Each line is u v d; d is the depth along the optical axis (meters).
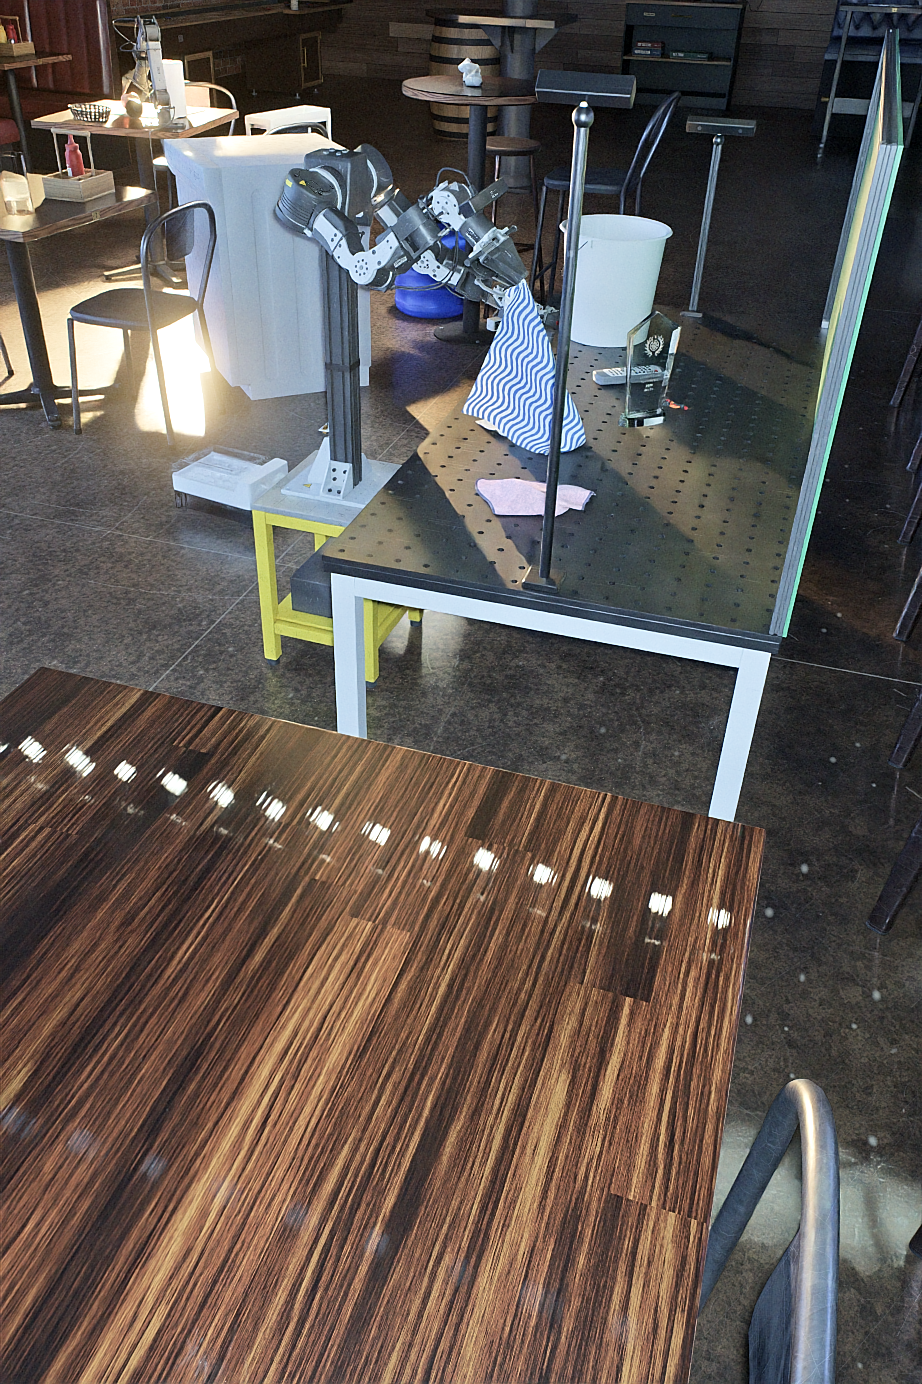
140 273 6.032
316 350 4.610
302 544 3.583
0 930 1.009
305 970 0.980
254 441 4.257
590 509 2.074
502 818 1.152
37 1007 0.941
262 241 4.293
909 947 2.244
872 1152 1.870
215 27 9.700
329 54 13.157
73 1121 0.855
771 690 2.978
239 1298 0.751
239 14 10.572
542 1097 0.883
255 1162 0.831
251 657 3.036
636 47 11.851
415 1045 0.919
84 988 0.958
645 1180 0.828
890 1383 1.581
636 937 1.023
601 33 12.182
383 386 4.789
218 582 3.366
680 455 2.295
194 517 3.717
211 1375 0.712
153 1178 0.819
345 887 1.065
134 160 8.646
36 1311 0.742
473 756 2.707
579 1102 0.880
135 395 4.553
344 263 2.256
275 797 1.169
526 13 7.581
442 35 9.483
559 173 4.853
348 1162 0.833
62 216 3.872
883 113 1.541
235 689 2.910
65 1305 0.745
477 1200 0.811
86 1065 0.896
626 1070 0.906
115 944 0.999
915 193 8.446
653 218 7.569
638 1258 0.781
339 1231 0.790
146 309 4.080
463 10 9.633
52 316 5.427
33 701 1.297
